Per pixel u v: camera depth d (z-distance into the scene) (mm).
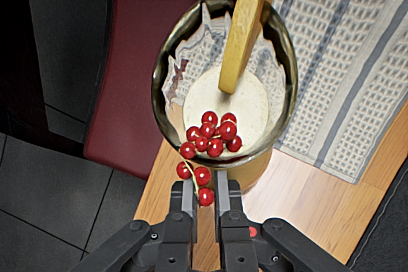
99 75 667
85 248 1209
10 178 1188
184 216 132
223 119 157
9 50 516
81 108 1096
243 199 369
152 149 645
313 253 115
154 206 385
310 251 116
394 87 324
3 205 1215
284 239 121
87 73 1069
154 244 129
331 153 343
